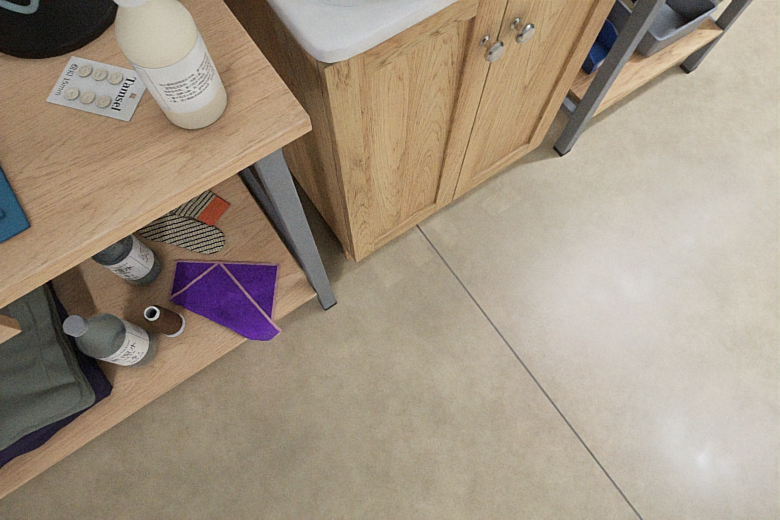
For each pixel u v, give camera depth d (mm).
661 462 1225
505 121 1116
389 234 1249
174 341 1136
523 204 1442
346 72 638
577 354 1307
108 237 506
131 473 1216
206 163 522
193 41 449
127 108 542
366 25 592
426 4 605
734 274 1377
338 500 1198
